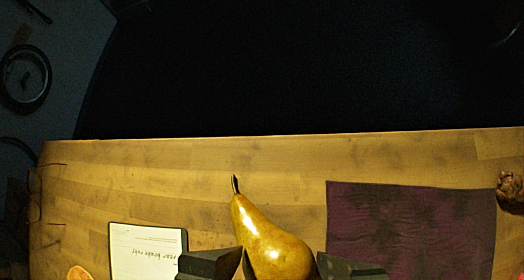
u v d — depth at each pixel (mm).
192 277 130
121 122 1540
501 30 1115
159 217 287
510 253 162
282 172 277
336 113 1227
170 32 1778
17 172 969
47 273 287
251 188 278
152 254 266
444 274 185
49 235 318
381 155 258
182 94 1491
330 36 1418
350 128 1182
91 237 297
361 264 134
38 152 1179
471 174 220
